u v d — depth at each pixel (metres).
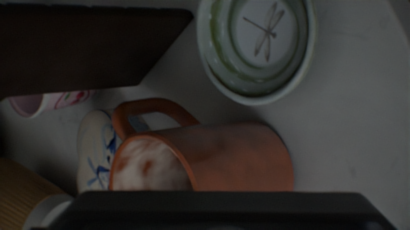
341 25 0.349
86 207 0.173
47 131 0.594
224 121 0.391
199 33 0.399
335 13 0.351
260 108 0.399
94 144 0.460
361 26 0.340
